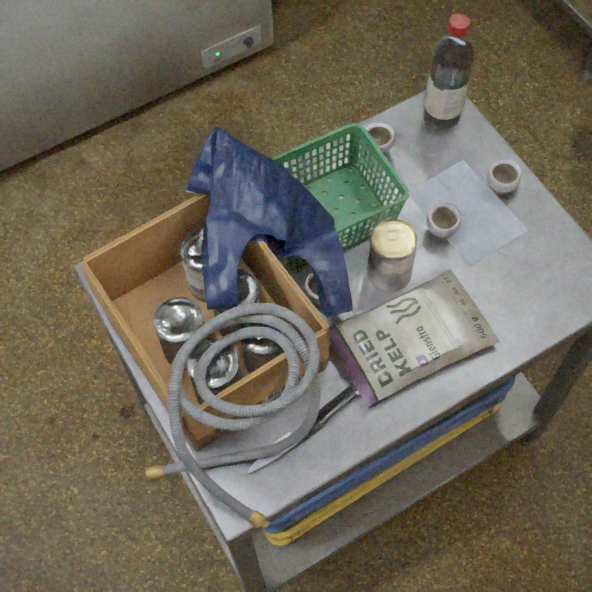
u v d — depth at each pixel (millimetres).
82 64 2395
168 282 1539
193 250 1444
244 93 2719
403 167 1647
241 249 1389
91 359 2333
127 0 2307
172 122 2673
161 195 2557
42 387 2299
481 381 1458
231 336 1351
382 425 1426
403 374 1426
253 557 1542
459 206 1607
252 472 1394
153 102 2707
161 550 2112
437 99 1606
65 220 2523
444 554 2101
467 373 1464
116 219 2523
